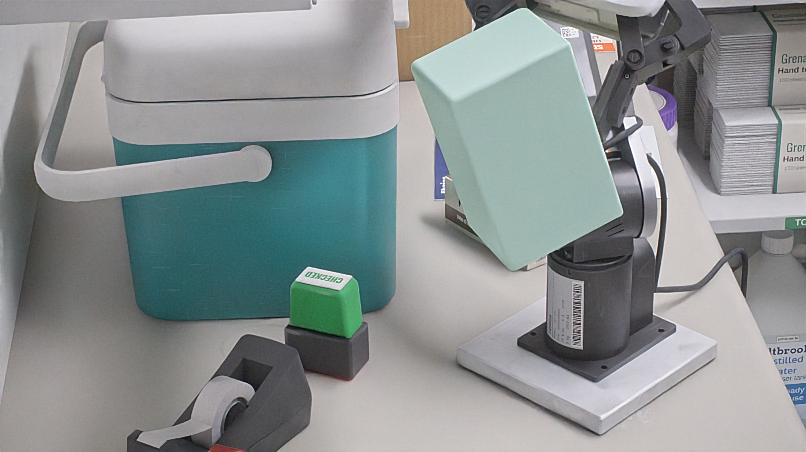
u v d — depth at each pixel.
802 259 3.094
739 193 2.639
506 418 1.421
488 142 1.065
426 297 1.576
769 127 2.593
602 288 1.417
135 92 1.446
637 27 1.107
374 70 1.447
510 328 1.500
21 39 1.695
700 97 2.732
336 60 1.438
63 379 1.480
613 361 1.446
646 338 1.473
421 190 1.741
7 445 1.404
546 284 1.590
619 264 1.418
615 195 1.113
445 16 1.918
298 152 1.474
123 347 1.519
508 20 1.097
